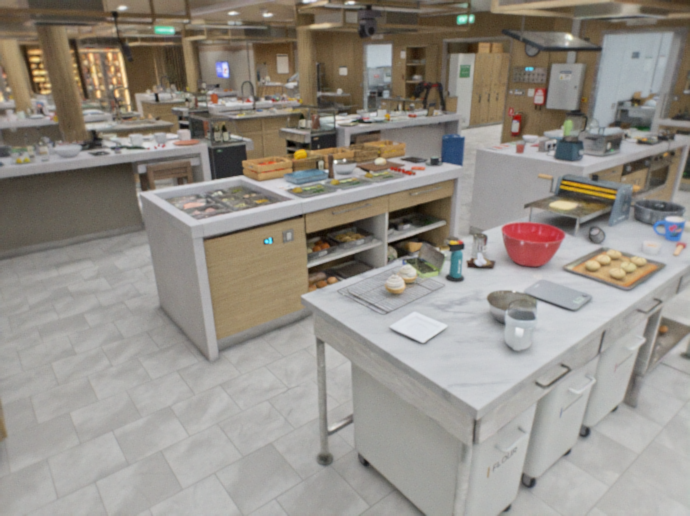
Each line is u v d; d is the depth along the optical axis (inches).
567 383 75.71
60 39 230.76
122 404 105.82
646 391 108.07
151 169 194.51
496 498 72.31
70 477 87.41
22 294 156.30
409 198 149.84
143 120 300.18
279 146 334.70
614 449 92.28
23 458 91.71
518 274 84.64
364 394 79.96
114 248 193.72
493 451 65.90
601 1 143.08
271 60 767.85
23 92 390.21
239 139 232.84
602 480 85.58
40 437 96.79
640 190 118.63
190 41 459.09
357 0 235.01
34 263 180.19
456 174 158.96
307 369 117.02
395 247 176.76
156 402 106.32
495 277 83.59
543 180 171.94
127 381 113.38
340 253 141.34
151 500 82.67
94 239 202.47
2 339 131.10
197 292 114.14
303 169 152.48
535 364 59.91
